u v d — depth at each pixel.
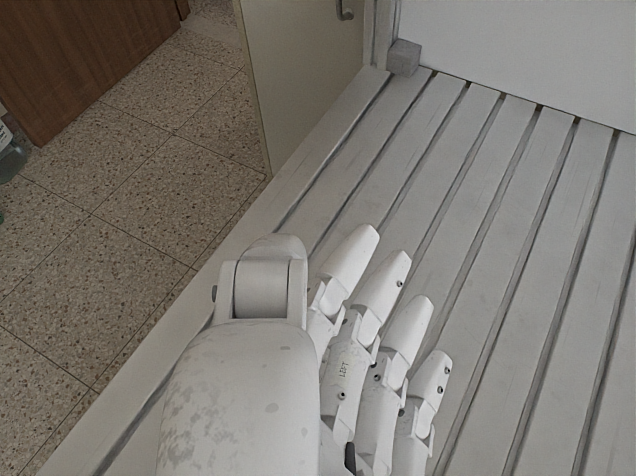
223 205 1.460
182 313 0.499
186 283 1.313
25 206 1.471
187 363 0.057
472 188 0.584
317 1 0.841
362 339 0.163
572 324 0.485
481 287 0.510
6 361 1.199
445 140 0.630
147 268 1.342
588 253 0.531
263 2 0.906
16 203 1.478
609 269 0.519
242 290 0.075
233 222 1.424
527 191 0.580
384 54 0.685
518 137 0.631
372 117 0.656
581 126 0.640
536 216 0.574
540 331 0.481
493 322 0.488
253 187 1.498
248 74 1.092
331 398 0.138
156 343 0.481
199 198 1.477
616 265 0.522
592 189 0.581
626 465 0.412
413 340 0.177
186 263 1.349
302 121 1.122
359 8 0.809
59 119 1.617
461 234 0.547
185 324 0.492
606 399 0.443
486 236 0.545
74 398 1.145
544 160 0.608
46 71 1.504
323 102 1.035
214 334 0.061
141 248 1.379
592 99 0.622
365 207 0.571
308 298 0.150
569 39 0.579
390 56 0.685
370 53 0.696
